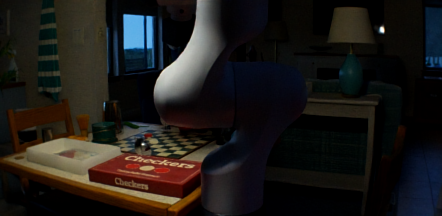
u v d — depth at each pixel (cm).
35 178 105.0
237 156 60.3
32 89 275.0
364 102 225.3
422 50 505.1
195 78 56.8
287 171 279.5
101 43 243.0
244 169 60.2
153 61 676.2
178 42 109.5
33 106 277.3
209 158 63.5
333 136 275.3
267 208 258.1
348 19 225.0
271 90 58.7
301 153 291.5
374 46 538.2
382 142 259.0
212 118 59.3
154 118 403.8
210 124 60.5
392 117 251.6
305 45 586.6
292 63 600.6
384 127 255.7
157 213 85.2
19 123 154.4
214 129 155.7
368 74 515.7
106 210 146.2
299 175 269.6
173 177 94.2
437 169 314.1
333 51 568.2
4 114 259.3
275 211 252.6
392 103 249.2
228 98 58.1
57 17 250.6
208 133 159.4
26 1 266.6
